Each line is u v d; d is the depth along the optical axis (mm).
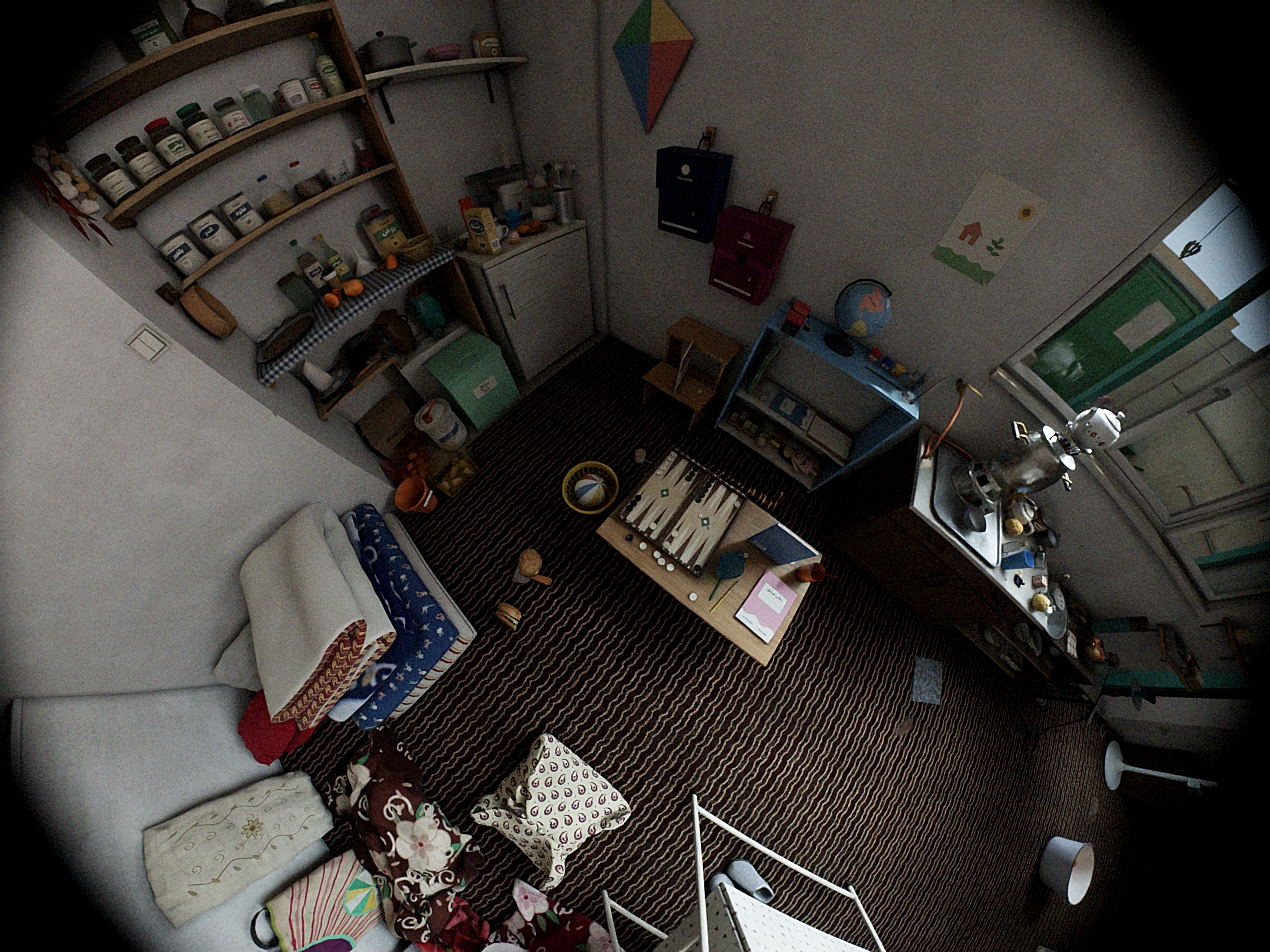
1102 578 459
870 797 706
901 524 833
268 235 573
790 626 1110
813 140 522
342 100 399
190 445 432
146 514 353
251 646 753
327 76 339
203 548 546
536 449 1538
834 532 1167
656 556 979
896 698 903
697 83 549
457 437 1479
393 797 642
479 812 651
